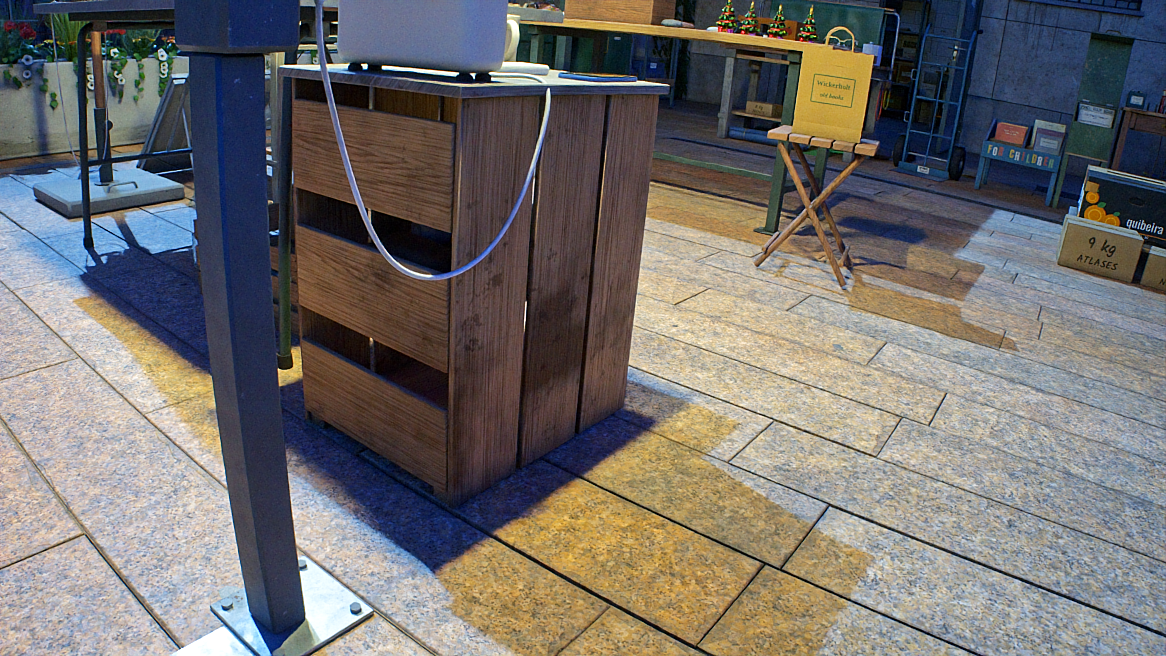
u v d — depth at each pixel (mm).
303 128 1093
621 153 1203
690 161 3366
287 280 1436
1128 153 6642
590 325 1276
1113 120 4380
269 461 754
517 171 1010
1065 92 6871
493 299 1047
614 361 1381
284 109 1325
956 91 6992
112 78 3619
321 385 1234
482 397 1090
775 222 2927
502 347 1095
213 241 658
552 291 1158
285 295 1443
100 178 2638
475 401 1079
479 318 1034
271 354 722
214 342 707
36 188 2583
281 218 1392
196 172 650
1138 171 6624
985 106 7410
